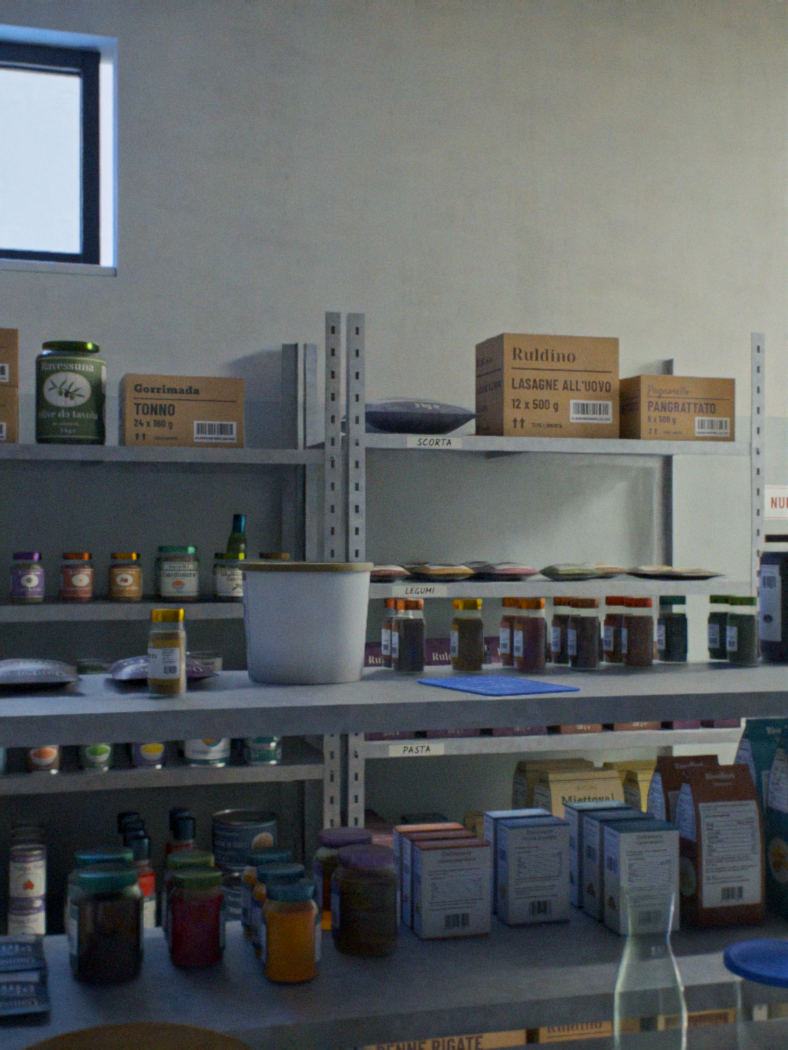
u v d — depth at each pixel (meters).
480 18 3.590
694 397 3.211
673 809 1.863
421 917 1.708
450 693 1.538
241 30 3.412
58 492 3.279
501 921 1.795
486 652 3.114
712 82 3.780
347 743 2.956
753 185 3.814
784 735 1.828
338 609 1.634
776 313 3.832
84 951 1.540
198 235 3.378
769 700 1.578
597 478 3.675
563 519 3.647
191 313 3.371
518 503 3.611
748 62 3.812
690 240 3.758
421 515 3.535
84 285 3.300
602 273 3.684
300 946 1.540
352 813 2.947
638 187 3.715
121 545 3.319
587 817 1.825
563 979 1.563
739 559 3.794
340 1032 1.433
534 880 1.781
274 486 3.427
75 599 2.839
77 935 1.543
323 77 3.470
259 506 3.415
